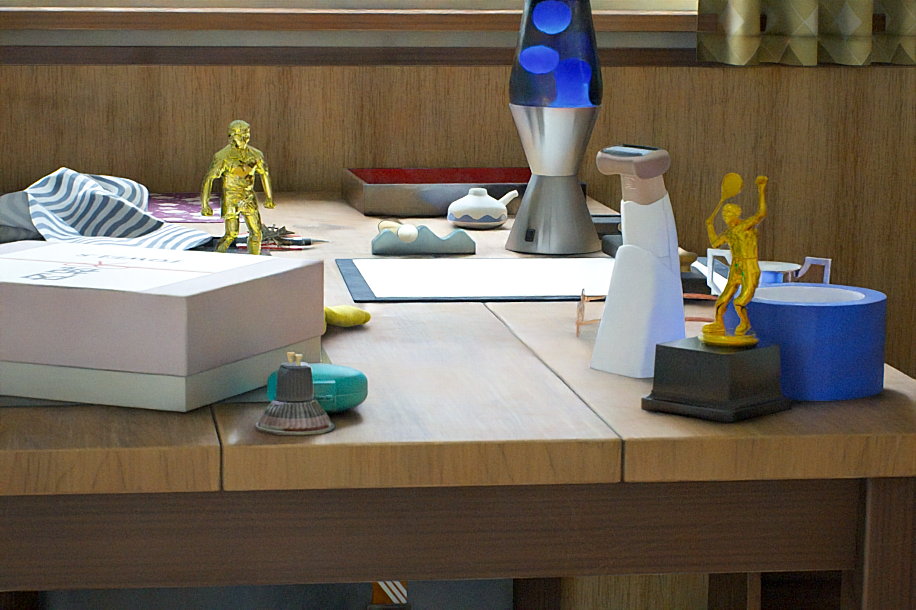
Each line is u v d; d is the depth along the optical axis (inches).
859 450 66.61
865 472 66.74
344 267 95.89
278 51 122.22
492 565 67.77
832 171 127.09
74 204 104.52
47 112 121.25
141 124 121.96
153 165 122.37
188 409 68.18
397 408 69.29
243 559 66.80
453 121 124.02
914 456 66.85
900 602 68.88
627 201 74.64
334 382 67.57
